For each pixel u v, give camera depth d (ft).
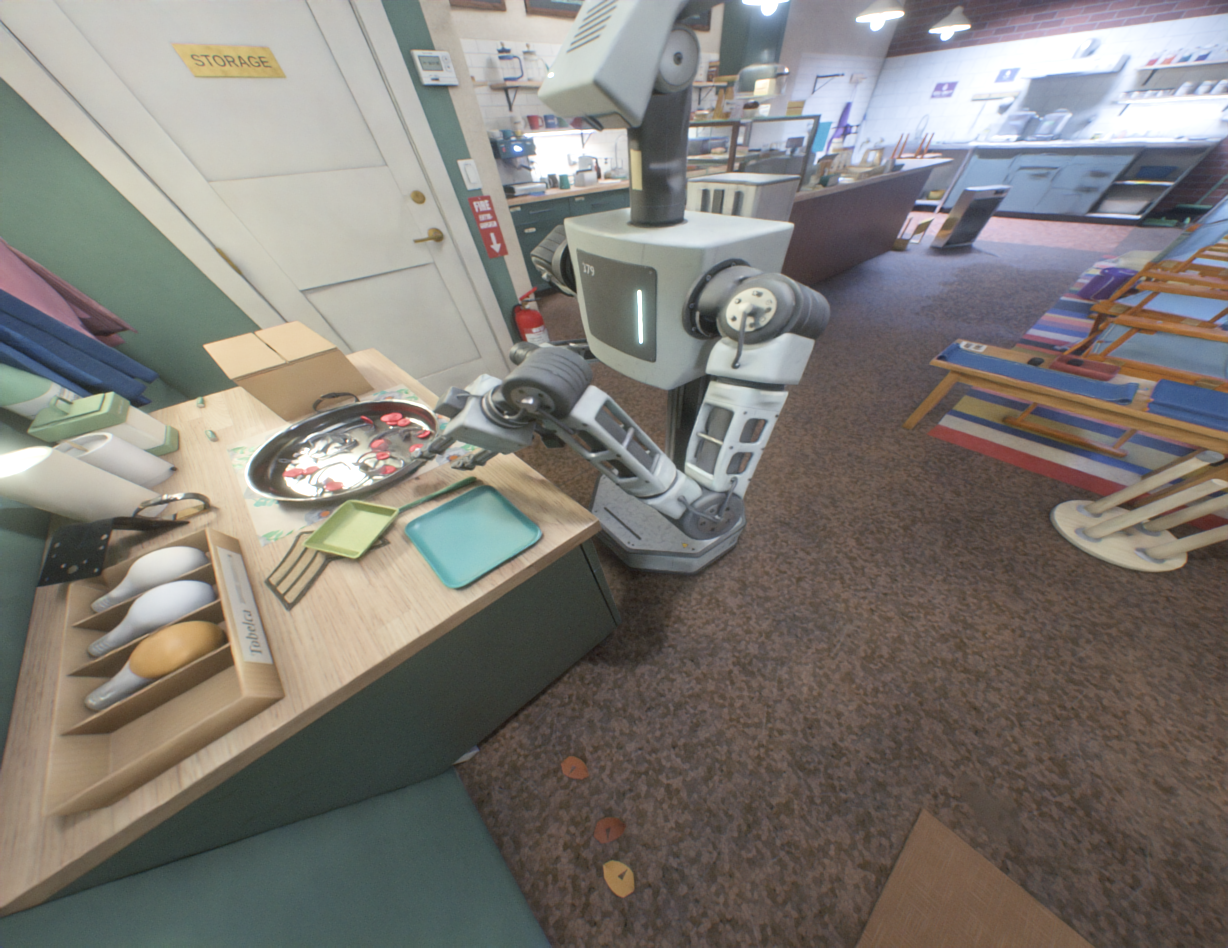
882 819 2.665
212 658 1.183
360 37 3.752
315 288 4.798
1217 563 3.984
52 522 1.802
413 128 4.376
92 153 3.208
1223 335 3.948
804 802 2.749
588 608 2.458
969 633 3.574
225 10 3.228
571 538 1.598
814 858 2.540
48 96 2.941
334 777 1.604
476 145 4.890
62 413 1.855
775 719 3.136
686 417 3.127
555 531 1.621
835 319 9.139
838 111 16.992
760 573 4.146
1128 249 12.184
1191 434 3.854
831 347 8.059
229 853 1.368
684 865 2.544
